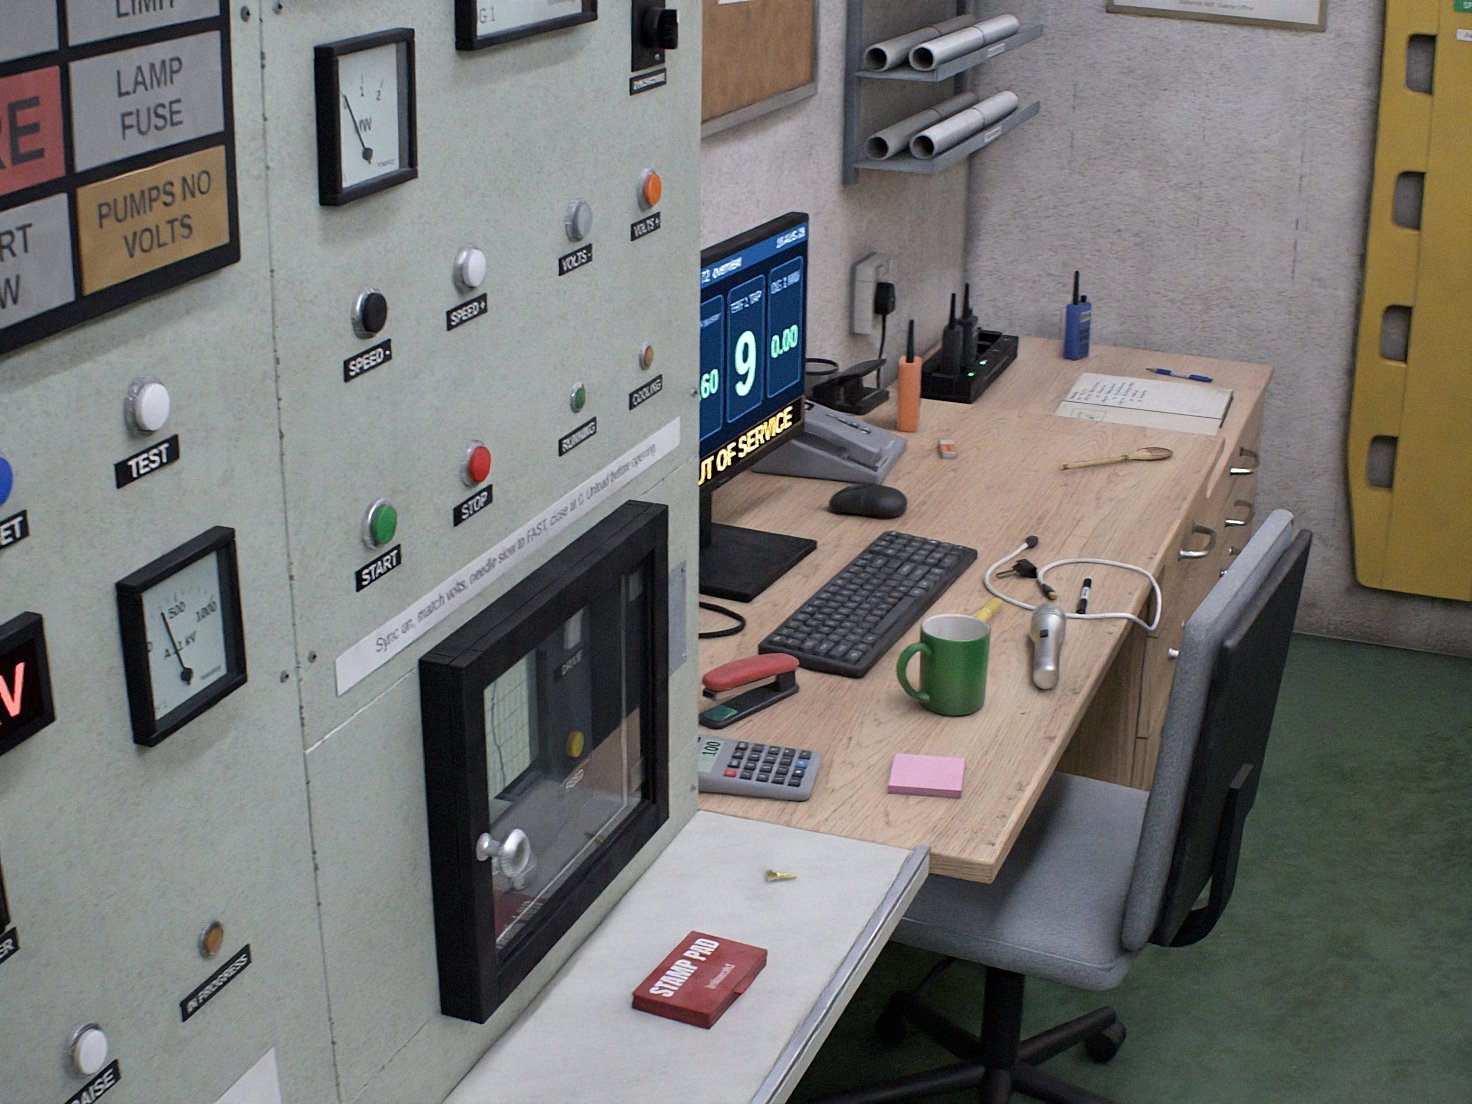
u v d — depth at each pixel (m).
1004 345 4.043
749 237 2.671
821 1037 1.629
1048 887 2.490
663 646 1.720
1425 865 3.448
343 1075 1.366
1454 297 3.996
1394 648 4.330
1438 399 4.078
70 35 0.933
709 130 2.879
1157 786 2.242
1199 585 3.523
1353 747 3.884
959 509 2.970
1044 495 3.033
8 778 0.992
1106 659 2.482
